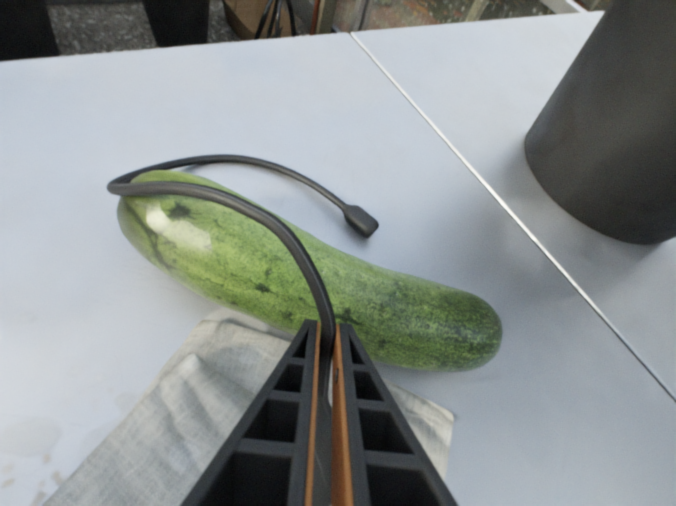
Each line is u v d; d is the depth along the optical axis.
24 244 0.157
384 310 0.134
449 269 0.202
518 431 0.162
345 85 0.271
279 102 0.244
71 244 0.162
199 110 0.223
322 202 0.207
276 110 0.239
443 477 0.144
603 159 0.214
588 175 0.225
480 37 0.367
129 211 0.132
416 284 0.145
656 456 0.171
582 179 0.230
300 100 0.250
